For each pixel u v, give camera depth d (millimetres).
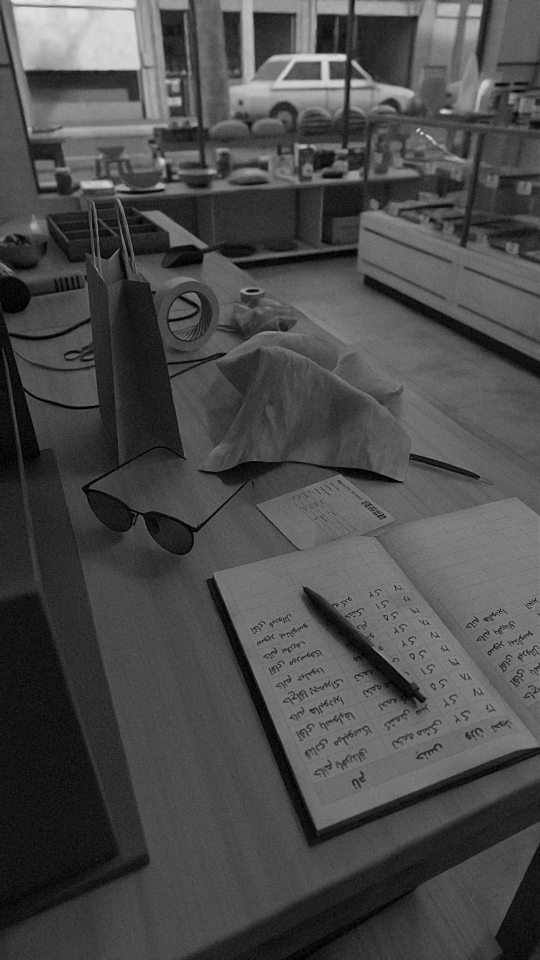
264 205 4476
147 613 514
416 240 3339
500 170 3124
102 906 335
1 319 615
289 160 4185
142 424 697
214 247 1453
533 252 2829
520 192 2620
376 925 821
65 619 495
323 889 343
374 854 356
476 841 494
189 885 343
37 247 1390
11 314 1147
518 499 630
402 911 834
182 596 530
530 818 519
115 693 448
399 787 378
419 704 427
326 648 469
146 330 638
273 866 351
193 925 327
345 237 4515
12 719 258
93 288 672
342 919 462
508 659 459
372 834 365
